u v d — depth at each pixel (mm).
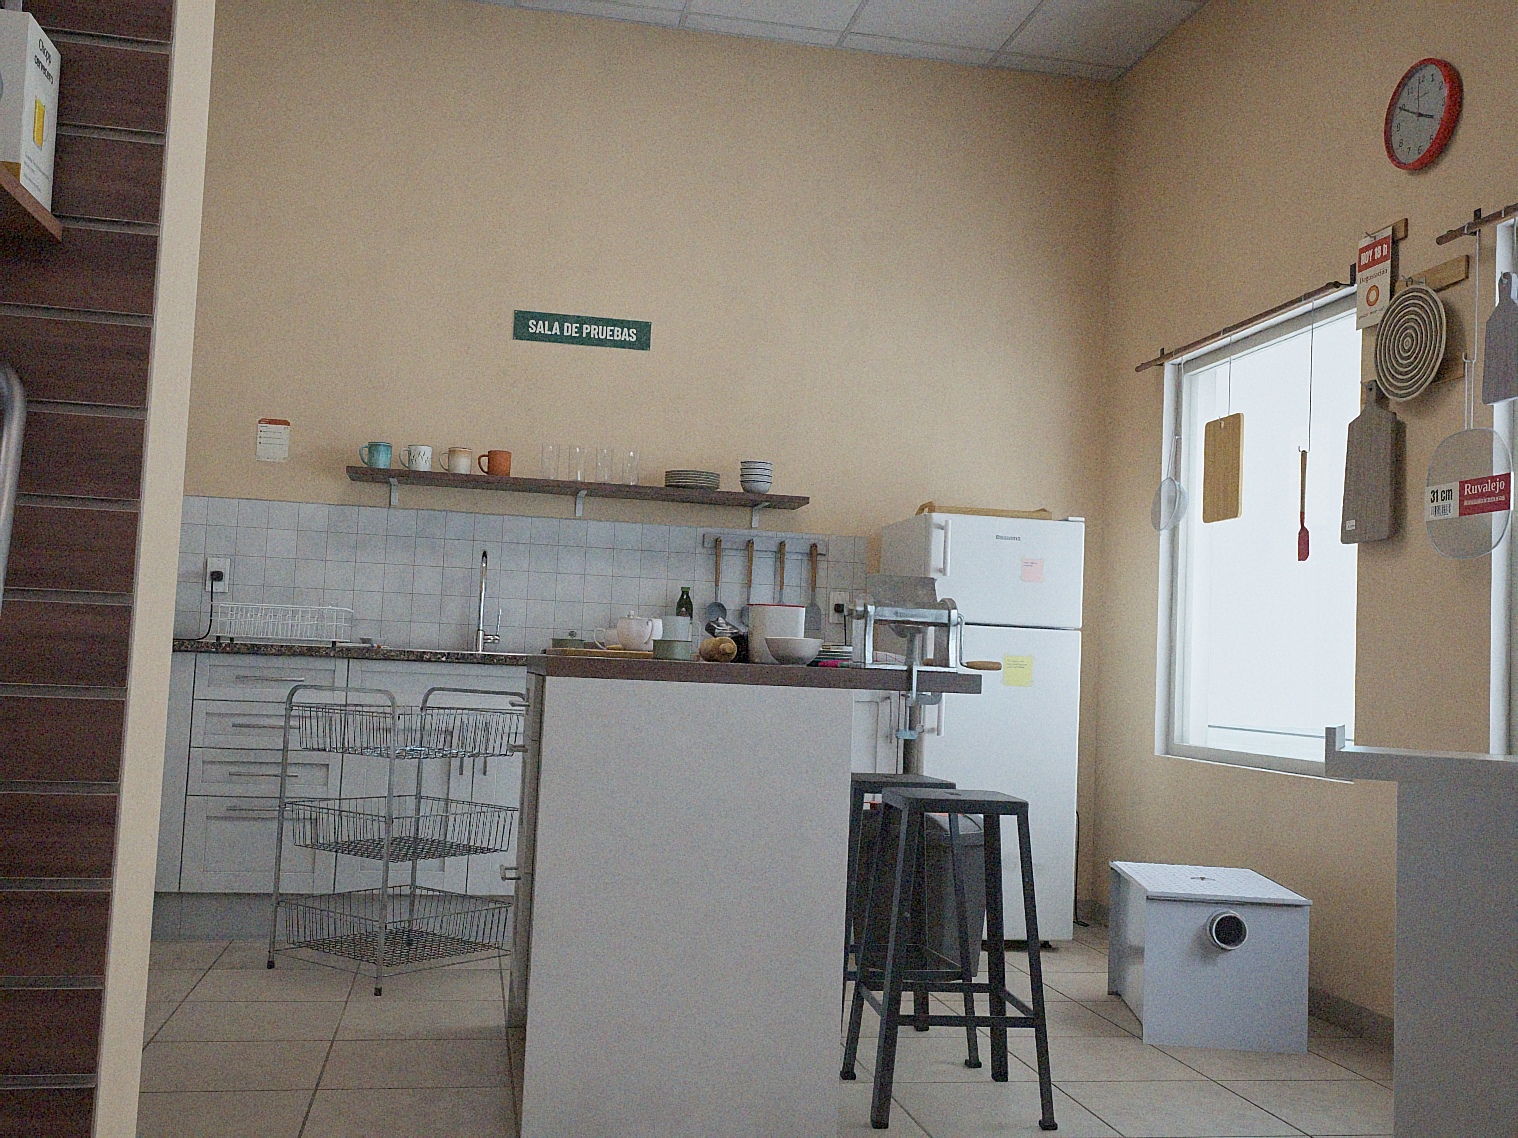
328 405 5275
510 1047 3488
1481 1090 2604
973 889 4495
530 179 5458
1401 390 3961
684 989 2830
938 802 3096
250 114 5280
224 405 5207
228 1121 2867
